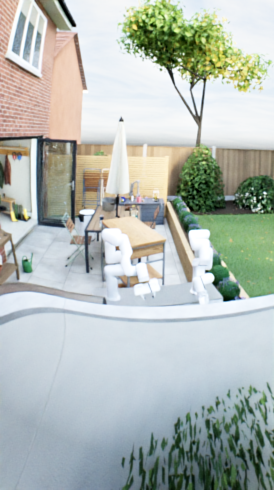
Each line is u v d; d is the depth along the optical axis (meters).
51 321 1.098
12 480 1.099
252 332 1.301
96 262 4.567
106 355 1.145
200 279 1.982
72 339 1.115
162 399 1.199
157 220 6.737
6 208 6.098
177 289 2.385
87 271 4.122
